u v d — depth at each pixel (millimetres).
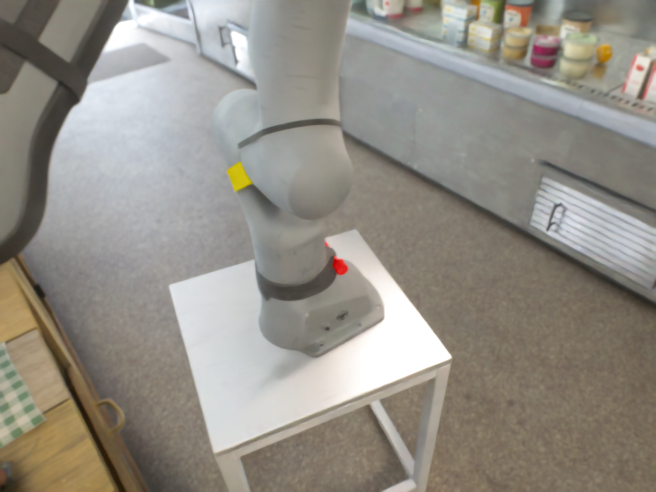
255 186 692
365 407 1428
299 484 1273
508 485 1255
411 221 2047
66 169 2435
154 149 2549
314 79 566
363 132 2423
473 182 2011
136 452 1351
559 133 1612
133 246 1988
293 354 835
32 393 754
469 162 1979
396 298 921
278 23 536
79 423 714
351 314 857
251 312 907
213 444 722
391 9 2108
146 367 1555
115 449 1113
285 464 1313
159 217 2124
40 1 281
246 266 998
